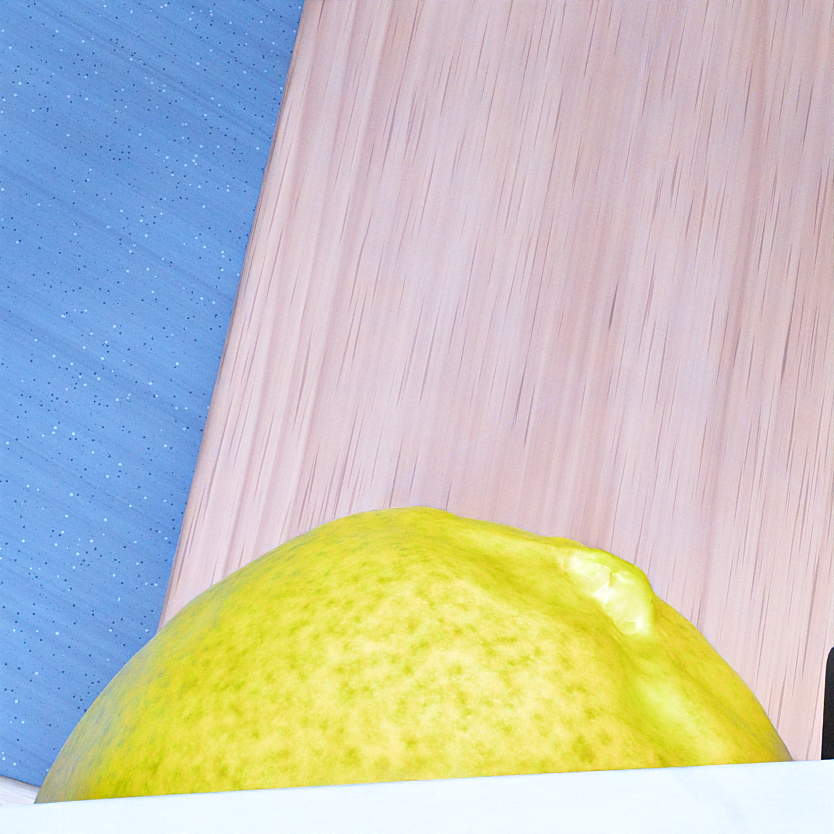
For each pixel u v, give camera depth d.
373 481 0.241
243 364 0.242
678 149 0.262
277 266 0.246
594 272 0.255
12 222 1.020
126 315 1.019
